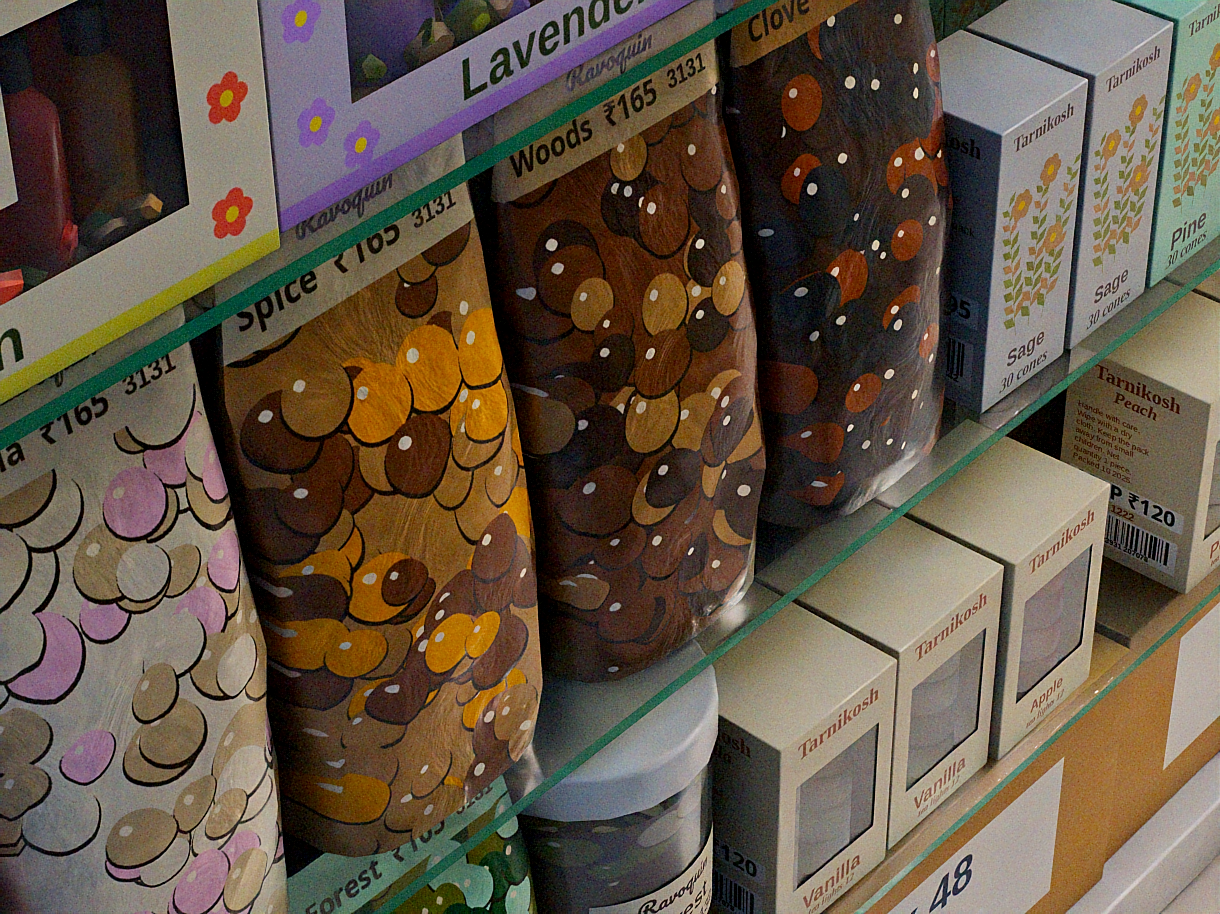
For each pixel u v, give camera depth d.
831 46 1.001
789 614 1.177
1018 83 1.084
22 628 0.796
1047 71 1.091
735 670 1.150
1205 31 1.144
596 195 0.929
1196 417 1.298
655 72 0.937
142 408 0.815
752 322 0.990
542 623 0.998
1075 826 1.390
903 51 1.027
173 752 0.842
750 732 1.120
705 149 0.961
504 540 0.927
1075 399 1.344
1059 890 1.407
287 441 0.853
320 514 0.864
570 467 0.950
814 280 1.014
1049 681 1.275
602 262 0.933
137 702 0.828
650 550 0.985
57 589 0.803
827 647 1.160
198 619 0.841
